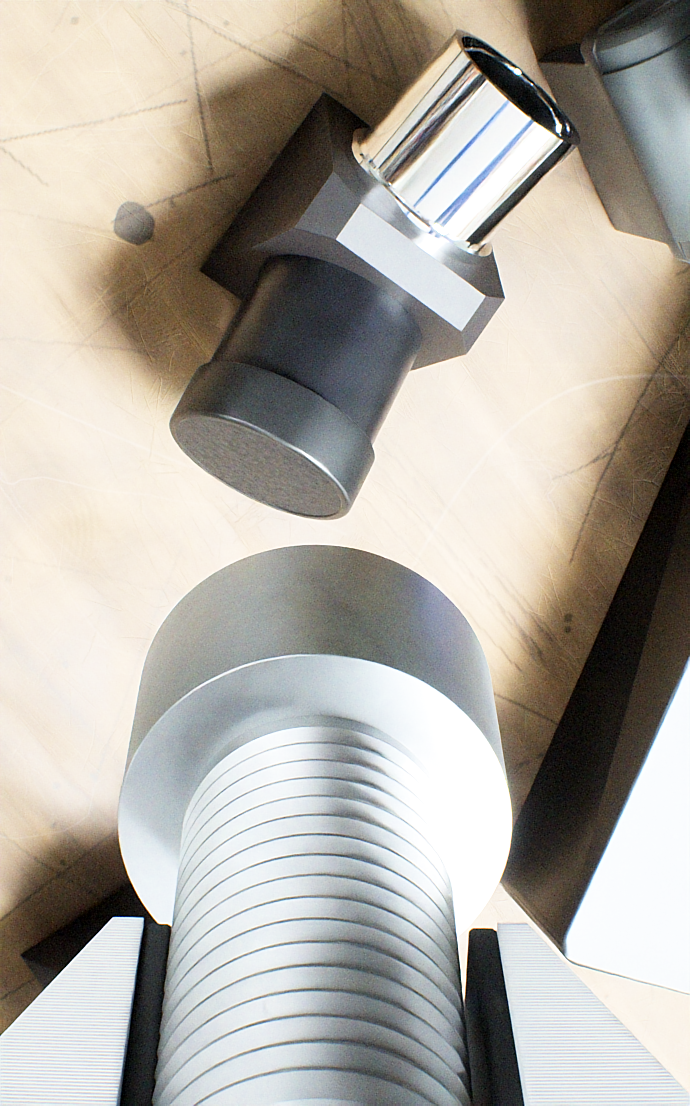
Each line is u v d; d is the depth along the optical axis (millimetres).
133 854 155
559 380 435
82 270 399
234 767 146
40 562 411
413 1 405
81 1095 119
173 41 393
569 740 446
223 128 400
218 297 408
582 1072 123
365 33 404
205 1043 119
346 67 404
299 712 150
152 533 416
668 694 415
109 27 389
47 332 400
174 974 129
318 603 156
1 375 399
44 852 426
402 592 162
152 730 150
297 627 152
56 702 419
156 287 404
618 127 393
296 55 401
